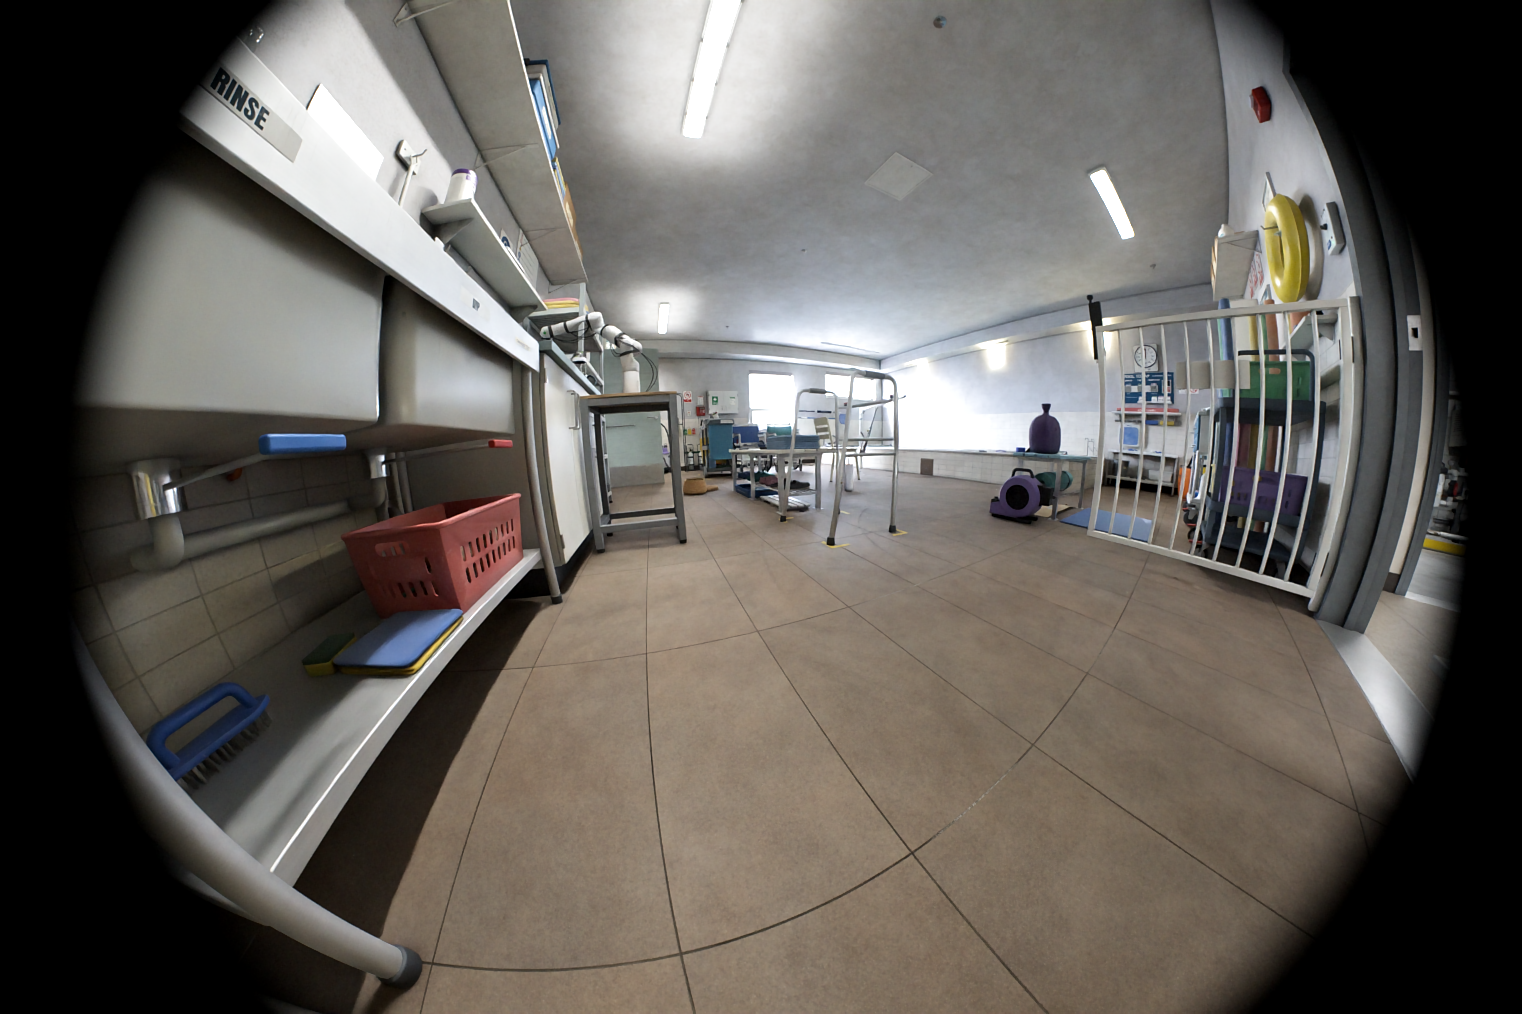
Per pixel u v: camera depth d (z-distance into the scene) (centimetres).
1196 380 50.8
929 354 628.1
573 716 46.0
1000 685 48.1
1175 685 28.5
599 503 168.6
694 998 8.6
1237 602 36.5
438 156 42.5
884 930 14.5
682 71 81.7
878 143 139.1
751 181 190.3
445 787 24.0
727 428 472.5
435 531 38.9
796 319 526.7
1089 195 115.6
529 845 21.2
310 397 13.0
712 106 111.2
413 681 25.0
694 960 12.4
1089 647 49.9
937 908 15.4
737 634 76.6
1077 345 344.1
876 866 22.2
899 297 411.4
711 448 471.3
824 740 43.4
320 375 13.8
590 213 199.6
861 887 19.9
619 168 154.6
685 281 366.2
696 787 35.1
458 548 44.9
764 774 37.6
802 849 25.7
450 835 17.7
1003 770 30.6
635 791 33.3
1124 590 67.9
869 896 18.7
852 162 163.0
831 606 88.8
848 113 115.4
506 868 17.1
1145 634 45.8
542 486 88.6
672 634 76.3
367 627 32.1
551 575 87.6
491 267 97.4
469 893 12.1
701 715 49.8
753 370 715.7
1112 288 224.4
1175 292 158.4
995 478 340.4
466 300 36.2
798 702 52.7
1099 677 40.4
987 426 557.8
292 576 24.2
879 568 114.4
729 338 622.1
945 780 32.1
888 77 82.0
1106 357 302.5
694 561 130.0
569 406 113.2
